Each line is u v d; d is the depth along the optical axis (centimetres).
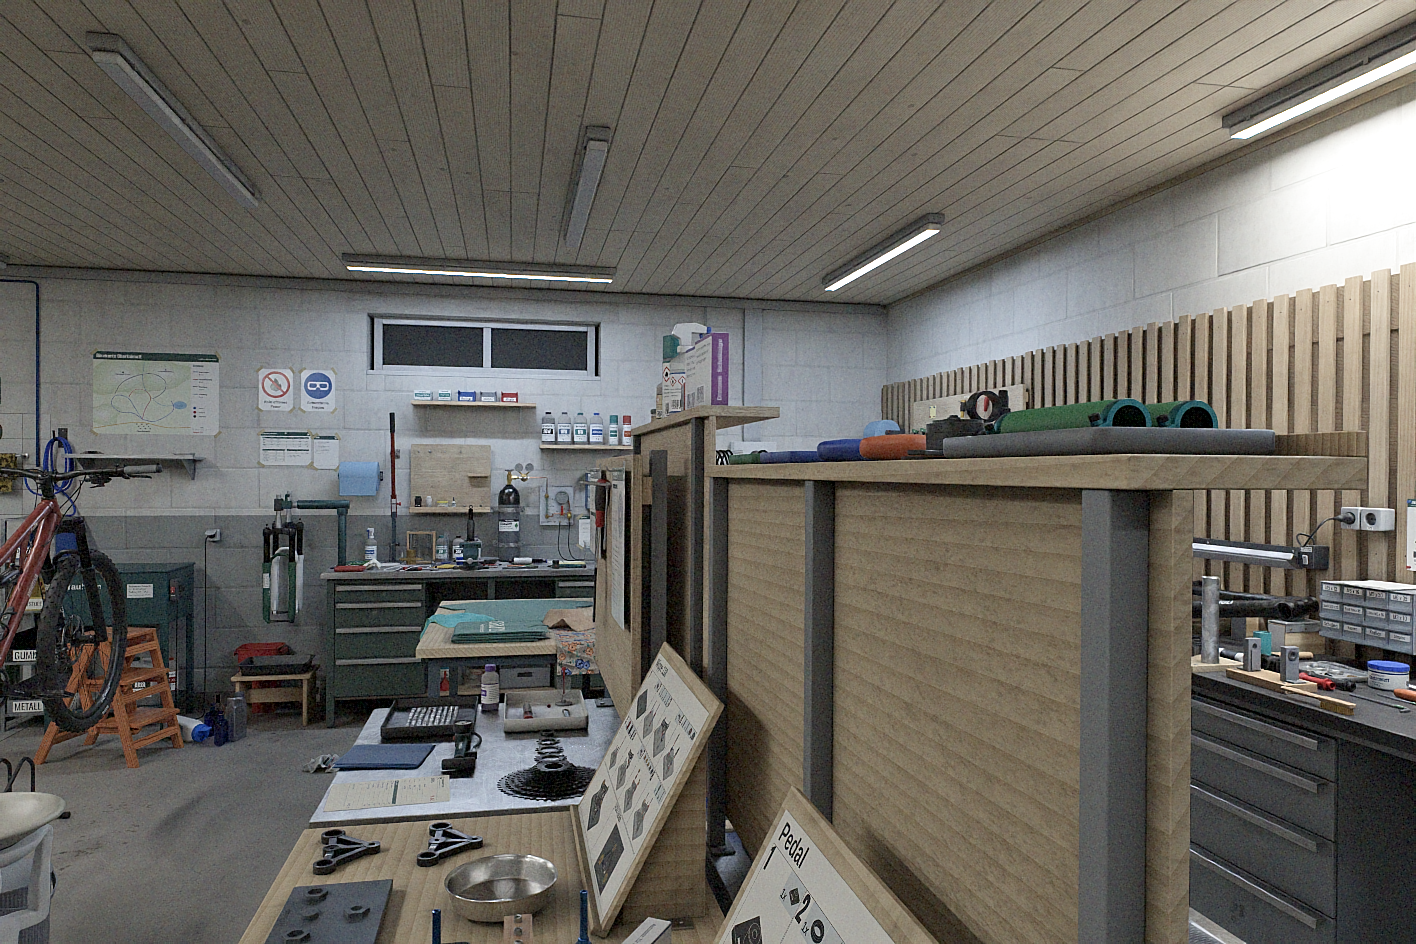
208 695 588.2
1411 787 235.2
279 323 595.0
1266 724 246.9
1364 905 232.5
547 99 308.6
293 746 507.5
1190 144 345.6
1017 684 62.9
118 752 494.7
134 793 432.5
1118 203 418.4
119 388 576.1
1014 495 63.4
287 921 119.8
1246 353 342.1
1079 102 308.2
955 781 71.6
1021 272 501.1
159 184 402.6
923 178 387.6
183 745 504.5
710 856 144.9
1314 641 301.5
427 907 127.3
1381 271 287.0
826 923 72.1
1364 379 294.6
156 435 580.8
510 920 109.9
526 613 413.8
